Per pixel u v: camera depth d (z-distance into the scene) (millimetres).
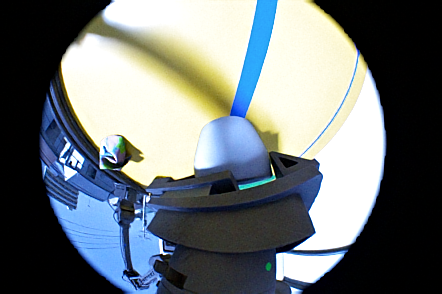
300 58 73
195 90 119
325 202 285
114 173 246
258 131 196
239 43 74
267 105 147
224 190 53
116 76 72
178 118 151
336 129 241
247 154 71
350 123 160
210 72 103
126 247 145
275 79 110
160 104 126
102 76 59
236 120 95
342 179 202
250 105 146
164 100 123
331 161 317
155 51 68
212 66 97
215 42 73
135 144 180
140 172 290
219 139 82
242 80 113
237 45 76
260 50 78
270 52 78
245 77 110
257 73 105
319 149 380
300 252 234
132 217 268
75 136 77
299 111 158
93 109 87
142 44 55
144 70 83
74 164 3727
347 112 145
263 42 69
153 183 82
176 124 159
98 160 171
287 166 71
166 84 105
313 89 112
